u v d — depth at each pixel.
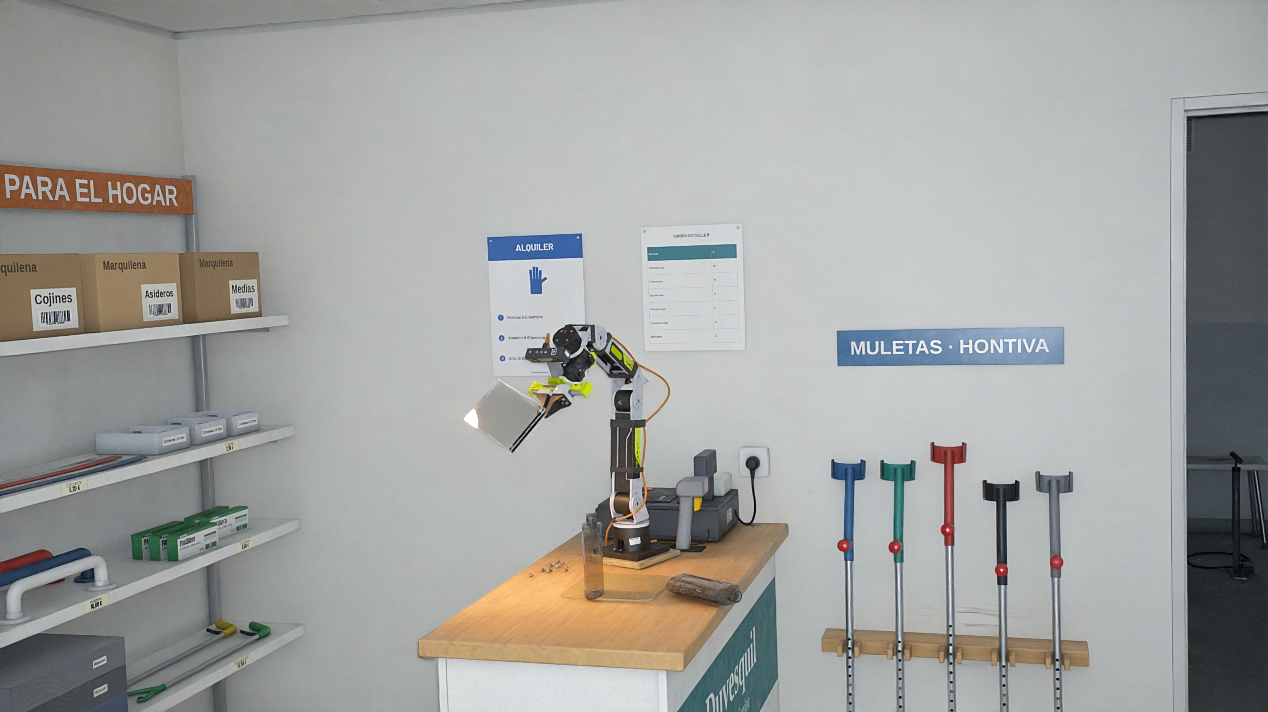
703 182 3.742
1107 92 3.423
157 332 3.504
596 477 3.910
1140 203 3.423
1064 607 3.564
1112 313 3.465
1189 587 6.401
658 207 3.785
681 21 3.720
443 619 4.093
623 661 2.599
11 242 3.464
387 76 3.988
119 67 3.916
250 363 4.208
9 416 3.450
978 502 3.603
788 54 3.644
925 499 3.643
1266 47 3.312
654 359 3.828
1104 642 3.543
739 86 3.689
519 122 3.882
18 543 3.477
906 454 3.647
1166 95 3.384
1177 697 3.504
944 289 3.580
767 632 3.638
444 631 2.775
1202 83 3.359
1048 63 3.457
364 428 4.114
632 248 3.818
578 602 2.969
